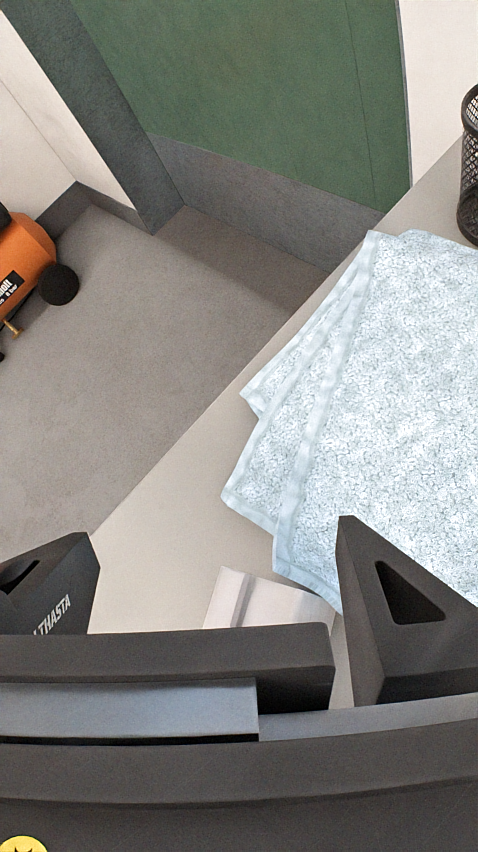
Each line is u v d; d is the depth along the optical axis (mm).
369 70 665
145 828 52
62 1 1024
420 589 102
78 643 70
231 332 1344
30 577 97
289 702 73
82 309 1612
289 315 1299
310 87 781
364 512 262
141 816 53
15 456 1432
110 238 1731
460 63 404
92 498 1268
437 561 237
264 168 1105
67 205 1812
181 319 1432
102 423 1366
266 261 1413
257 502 299
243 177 1207
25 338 1656
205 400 1276
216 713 63
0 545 1309
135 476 1250
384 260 313
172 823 52
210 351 1341
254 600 200
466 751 54
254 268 1418
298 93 814
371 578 106
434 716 65
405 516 250
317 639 68
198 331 1388
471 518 238
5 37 1075
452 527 239
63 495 1305
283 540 256
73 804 52
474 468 248
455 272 292
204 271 1485
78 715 63
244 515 299
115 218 1776
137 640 70
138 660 67
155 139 1379
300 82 787
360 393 289
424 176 386
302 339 341
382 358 293
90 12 1019
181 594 307
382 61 635
